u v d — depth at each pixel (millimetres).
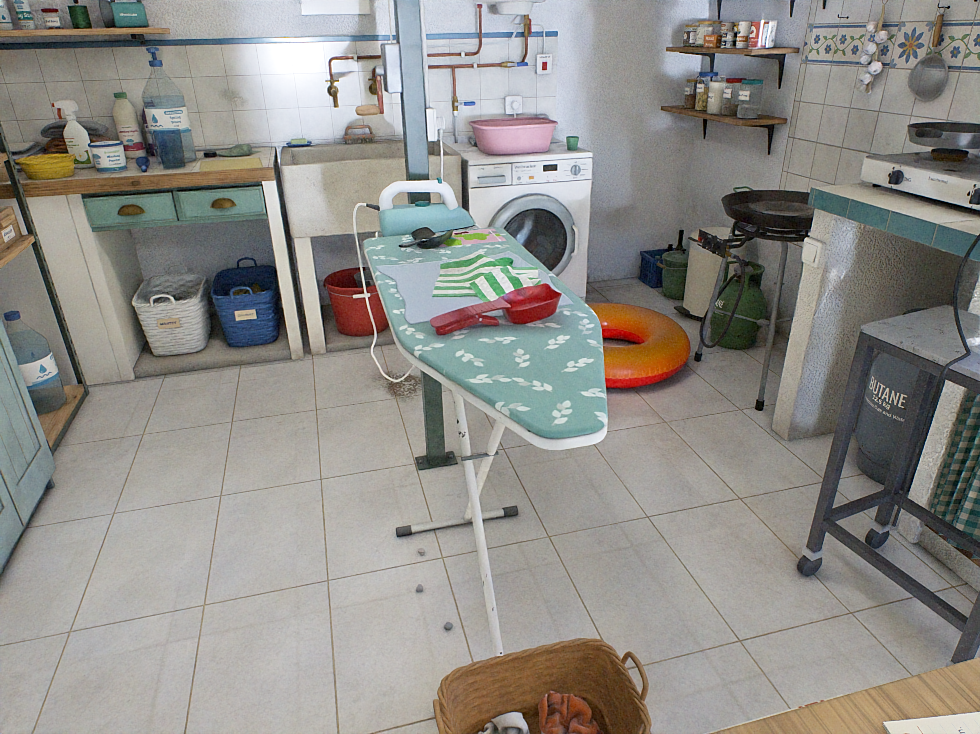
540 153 3149
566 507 2166
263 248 3516
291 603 1822
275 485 2303
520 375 1054
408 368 3087
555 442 910
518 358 1109
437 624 1747
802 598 1802
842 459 1698
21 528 1998
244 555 1994
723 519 2098
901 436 1808
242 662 1653
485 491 2250
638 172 3876
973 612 1437
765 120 3062
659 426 2595
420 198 1962
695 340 3302
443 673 1613
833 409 2476
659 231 4077
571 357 1108
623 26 3504
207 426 2662
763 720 555
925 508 1922
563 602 1806
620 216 3967
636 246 4081
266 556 1988
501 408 970
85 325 2886
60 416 2653
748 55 3000
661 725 1482
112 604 1831
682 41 3617
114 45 2962
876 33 2562
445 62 3344
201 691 1582
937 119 2364
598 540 2022
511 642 1691
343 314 3269
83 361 2949
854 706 565
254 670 1631
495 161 3055
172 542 2052
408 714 1518
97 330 2908
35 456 2153
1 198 2569
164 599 1844
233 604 1823
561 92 3567
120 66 3003
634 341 3222
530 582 1874
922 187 1926
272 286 3175
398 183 1800
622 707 1380
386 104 3357
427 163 1924
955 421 1791
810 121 2955
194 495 2261
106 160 2709
